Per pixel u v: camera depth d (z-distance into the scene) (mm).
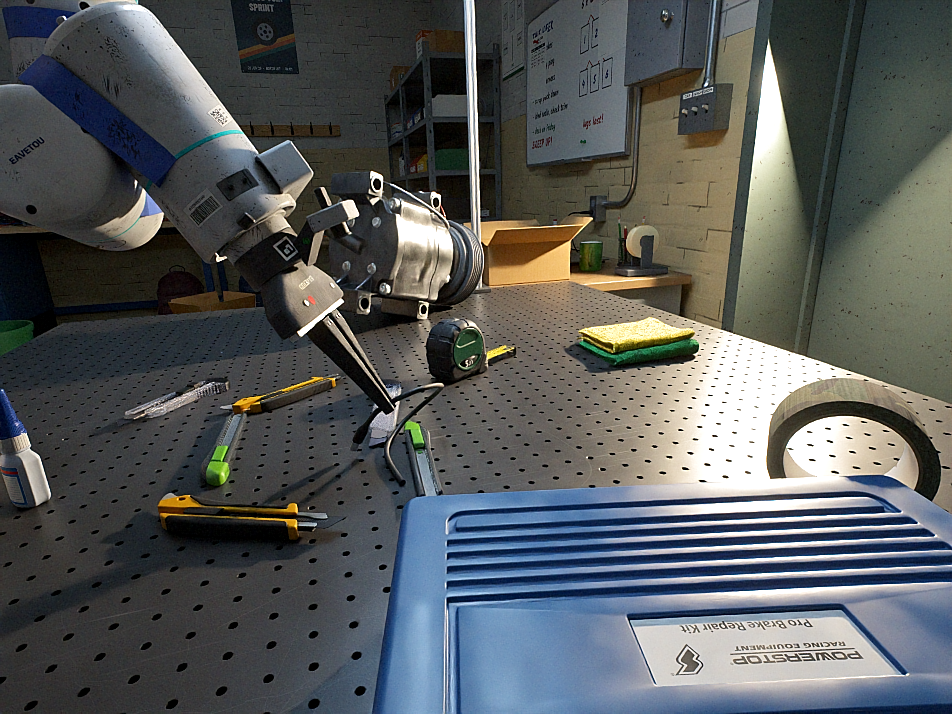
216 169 448
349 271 1090
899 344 1439
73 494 526
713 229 1662
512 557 288
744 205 1534
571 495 343
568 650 230
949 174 1288
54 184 417
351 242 1066
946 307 1324
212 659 333
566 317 1160
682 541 297
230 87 4496
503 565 284
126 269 4661
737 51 1501
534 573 275
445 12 4288
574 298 1344
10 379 874
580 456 562
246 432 648
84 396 787
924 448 392
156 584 399
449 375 776
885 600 252
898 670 220
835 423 619
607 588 264
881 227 1451
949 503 465
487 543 304
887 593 256
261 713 298
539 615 249
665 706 204
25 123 409
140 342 1071
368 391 540
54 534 464
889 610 246
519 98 3027
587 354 898
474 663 225
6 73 4103
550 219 2805
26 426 689
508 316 1181
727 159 1577
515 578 273
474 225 1417
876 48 1417
